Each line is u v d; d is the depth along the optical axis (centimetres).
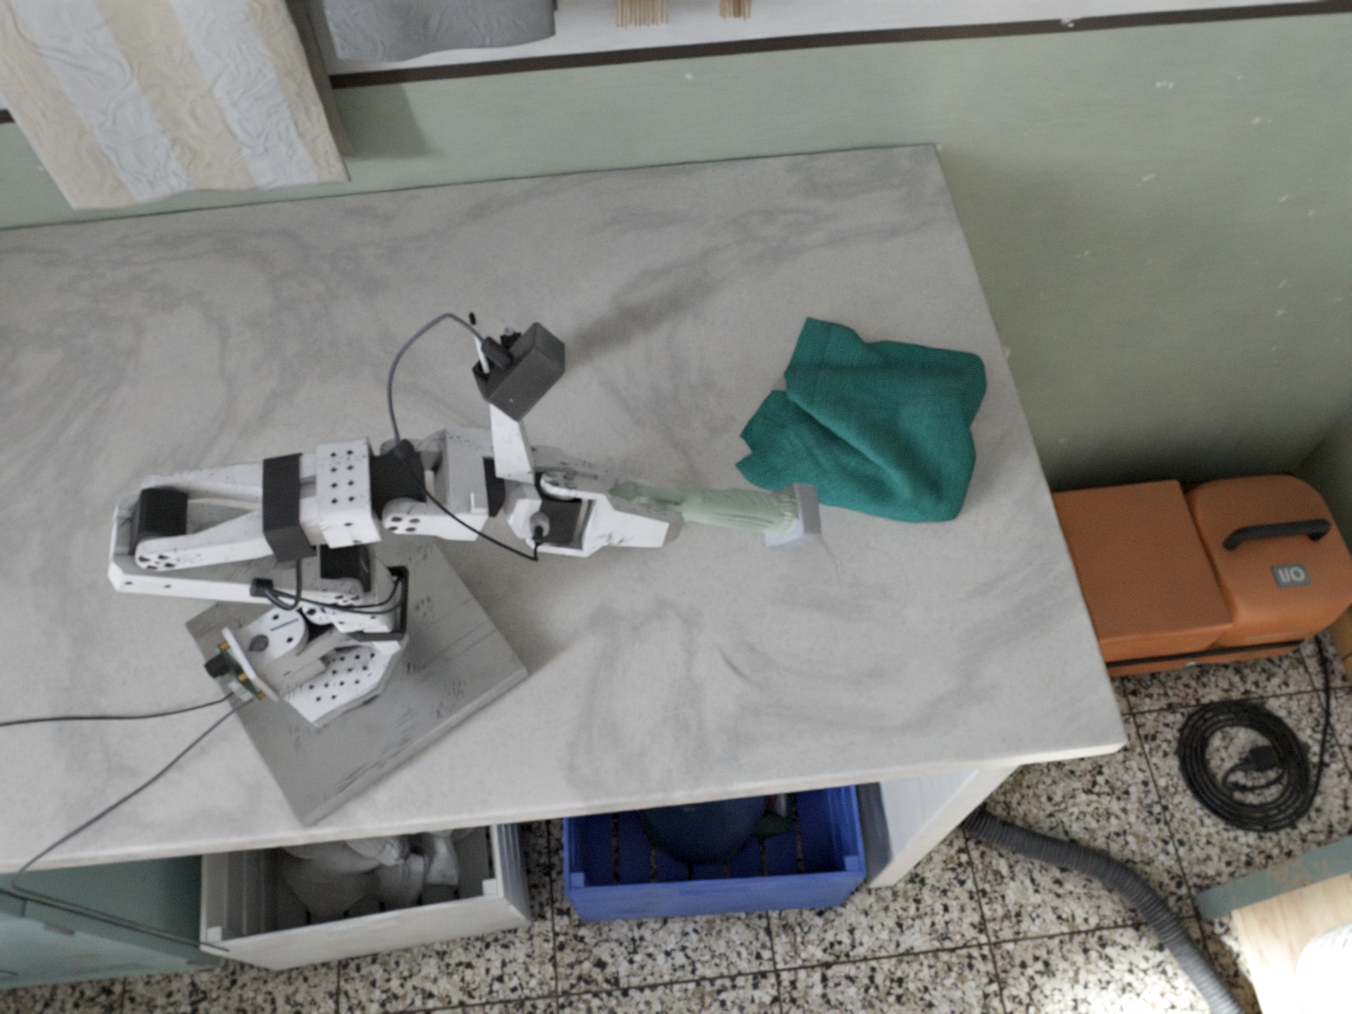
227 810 73.3
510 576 81.9
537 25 82.2
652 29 90.3
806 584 81.3
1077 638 78.8
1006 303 129.6
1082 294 129.5
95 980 148.2
